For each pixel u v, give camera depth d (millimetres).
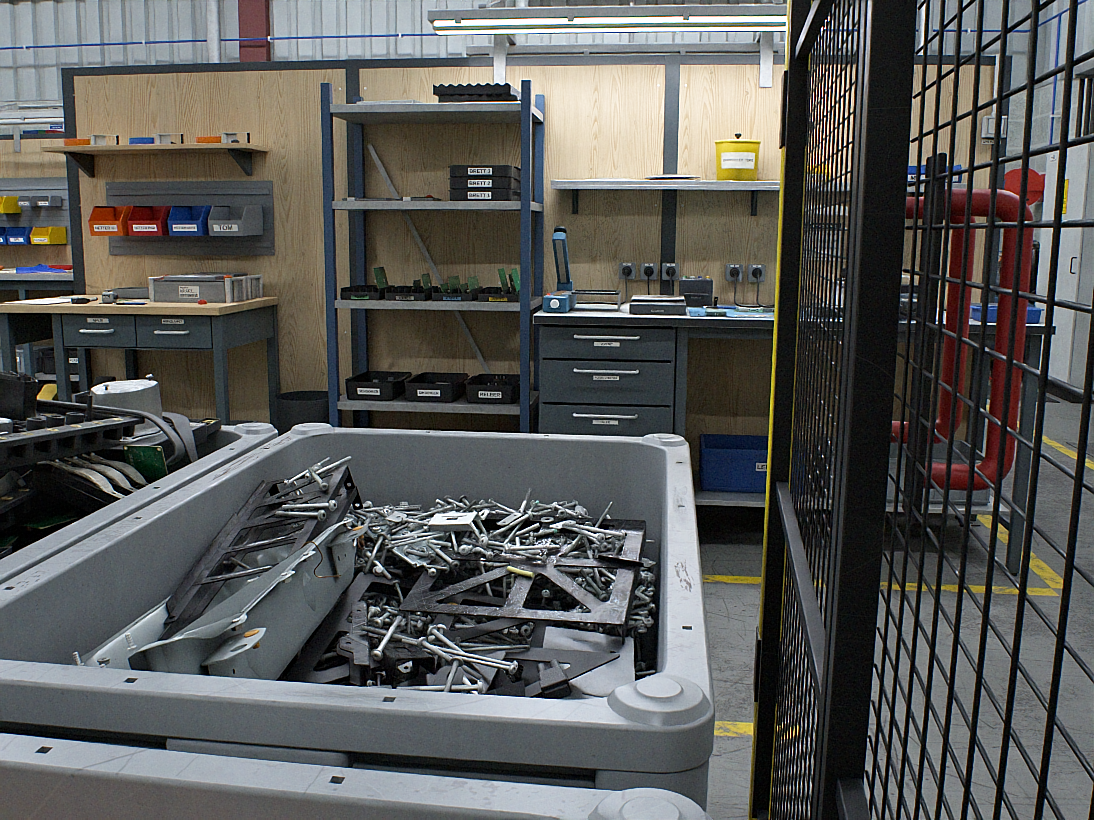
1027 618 3150
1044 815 2061
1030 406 3436
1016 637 405
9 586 1125
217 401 3904
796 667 1405
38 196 7242
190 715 870
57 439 1535
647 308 3564
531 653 1401
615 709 849
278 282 4396
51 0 9964
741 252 4140
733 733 2421
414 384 3978
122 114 4347
